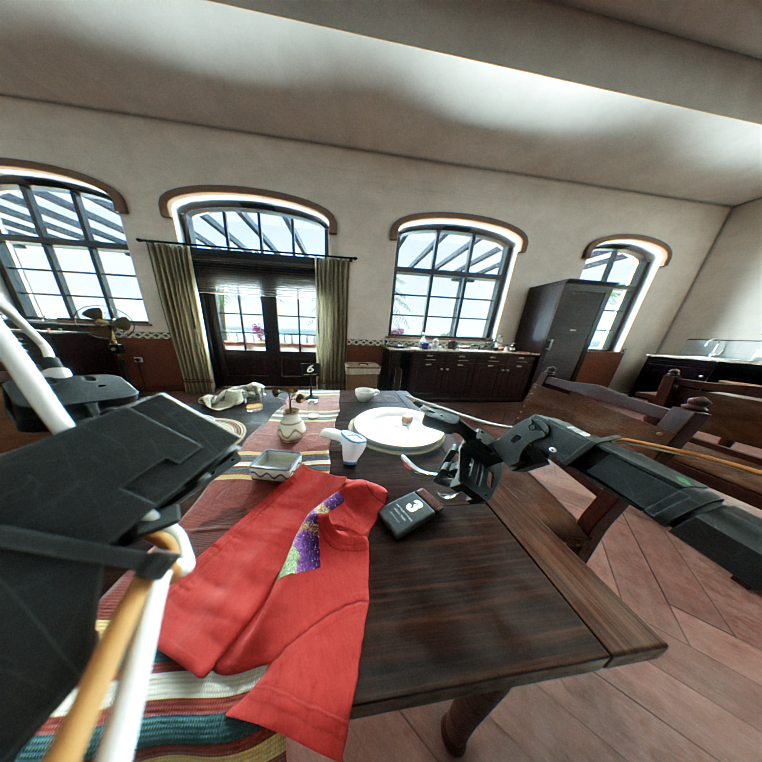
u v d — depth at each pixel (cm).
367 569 25.5
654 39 147.7
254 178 210.6
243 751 14.4
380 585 24.0
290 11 124.0
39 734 14.5
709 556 12.6
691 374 271.9
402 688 17.1
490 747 43.7
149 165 198.5
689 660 56.9
